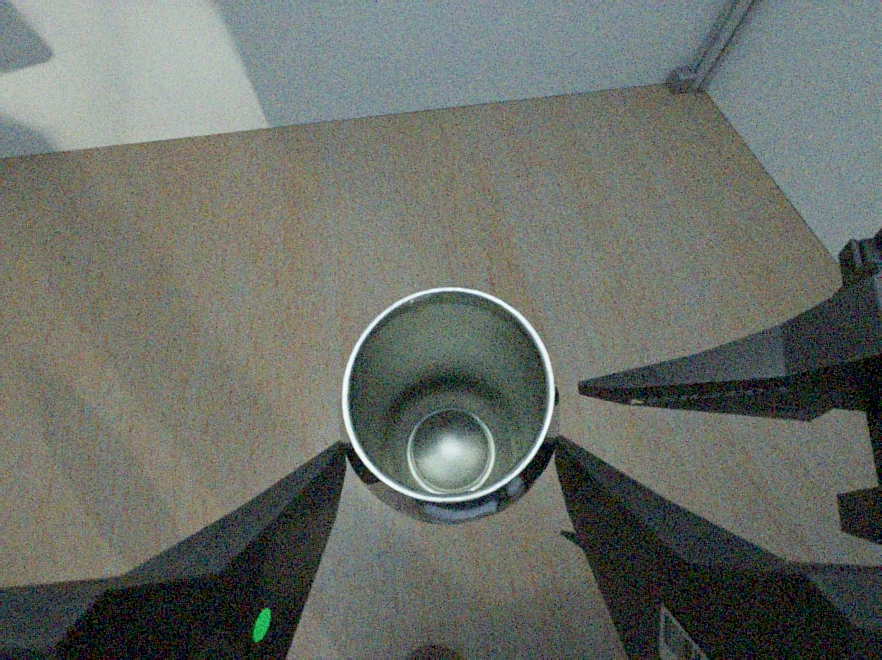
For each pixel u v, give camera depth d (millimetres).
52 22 428
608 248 515
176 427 398
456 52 548
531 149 589
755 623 53
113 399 408
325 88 553
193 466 383
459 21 514
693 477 396
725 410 139
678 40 604
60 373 417
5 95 478
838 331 102
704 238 528
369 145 580
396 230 515
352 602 341
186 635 58
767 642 51
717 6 571
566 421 416
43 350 428
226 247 494
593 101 642
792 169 551
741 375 114
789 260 518
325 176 550
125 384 415
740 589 55
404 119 607
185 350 434
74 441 389
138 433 394
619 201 551
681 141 609
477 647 331
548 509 379
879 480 107
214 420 403
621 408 424
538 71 600
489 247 509
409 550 360
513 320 109
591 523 97
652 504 82
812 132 518
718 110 644
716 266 509
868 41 446
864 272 105
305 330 449
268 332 447
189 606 59
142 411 404
